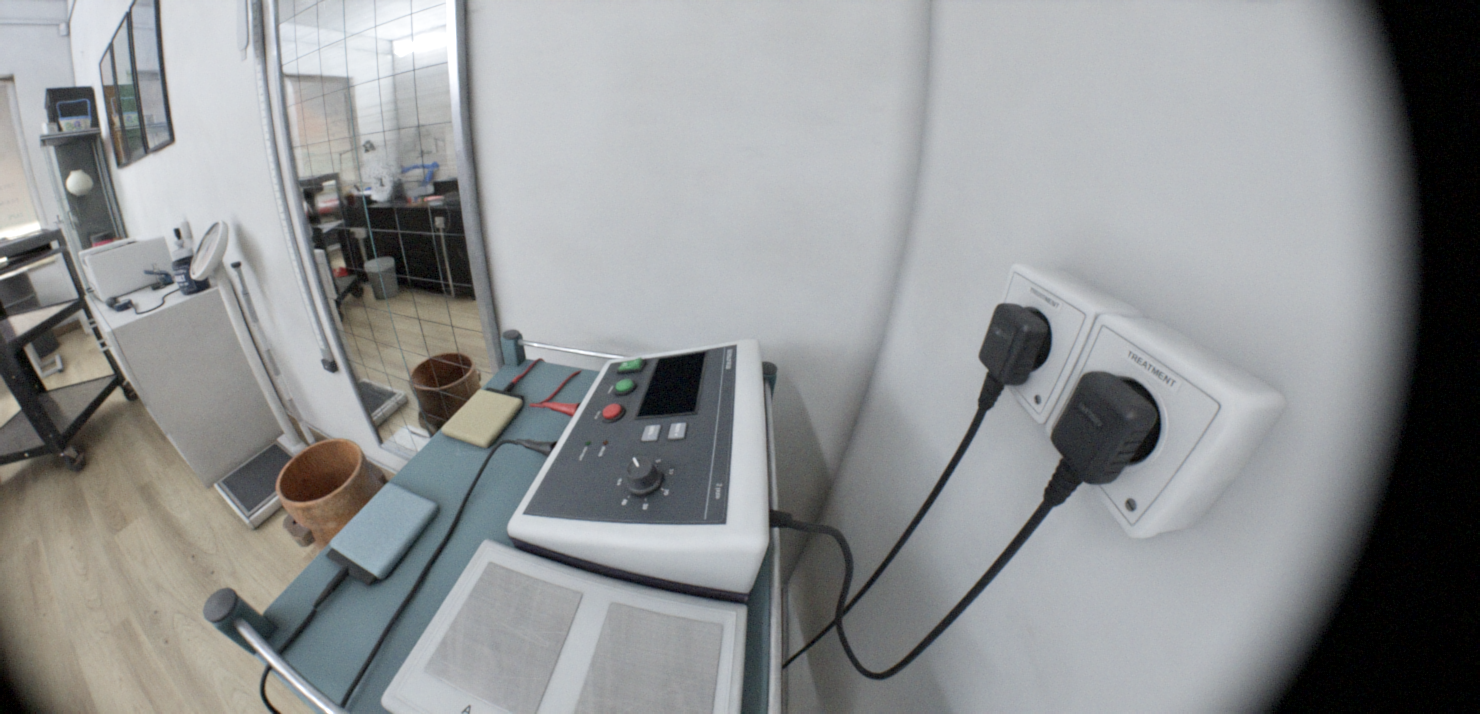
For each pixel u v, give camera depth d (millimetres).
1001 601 166
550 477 280
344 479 816
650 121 495
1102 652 84
